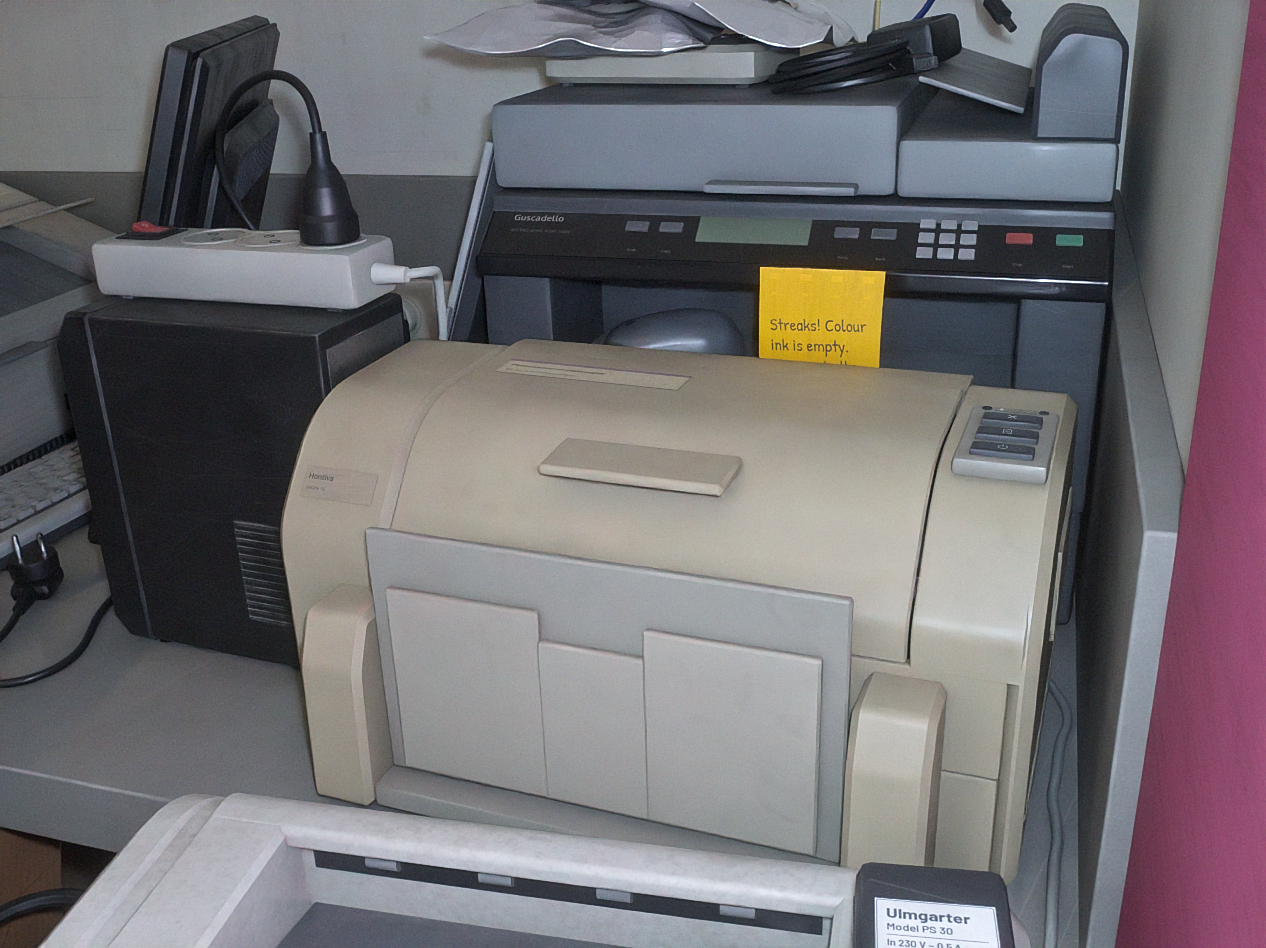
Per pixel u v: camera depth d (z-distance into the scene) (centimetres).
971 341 90.5
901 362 89.3
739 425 66.1
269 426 77.7
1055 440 62.4
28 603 94.0
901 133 80.2
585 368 75.2
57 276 132.7
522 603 63.2
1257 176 36.2
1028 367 79.4
